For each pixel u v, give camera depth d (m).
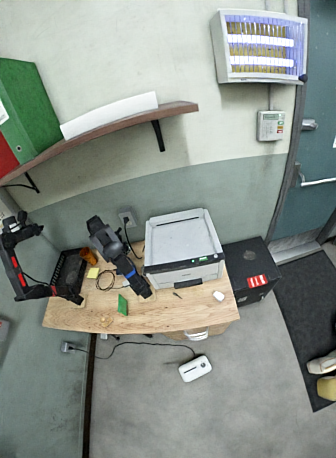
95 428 0.660
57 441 0.401
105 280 0.925
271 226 1.083
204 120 0.602
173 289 0.806
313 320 0.933
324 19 0.240
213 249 0.726
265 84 0.472
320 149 0.721
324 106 0.535
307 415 0.465
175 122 0.607
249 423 0.568
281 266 1.407
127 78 0.467
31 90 0.357
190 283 0.742
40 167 0.674
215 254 0.666
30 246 0.872
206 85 0.497
